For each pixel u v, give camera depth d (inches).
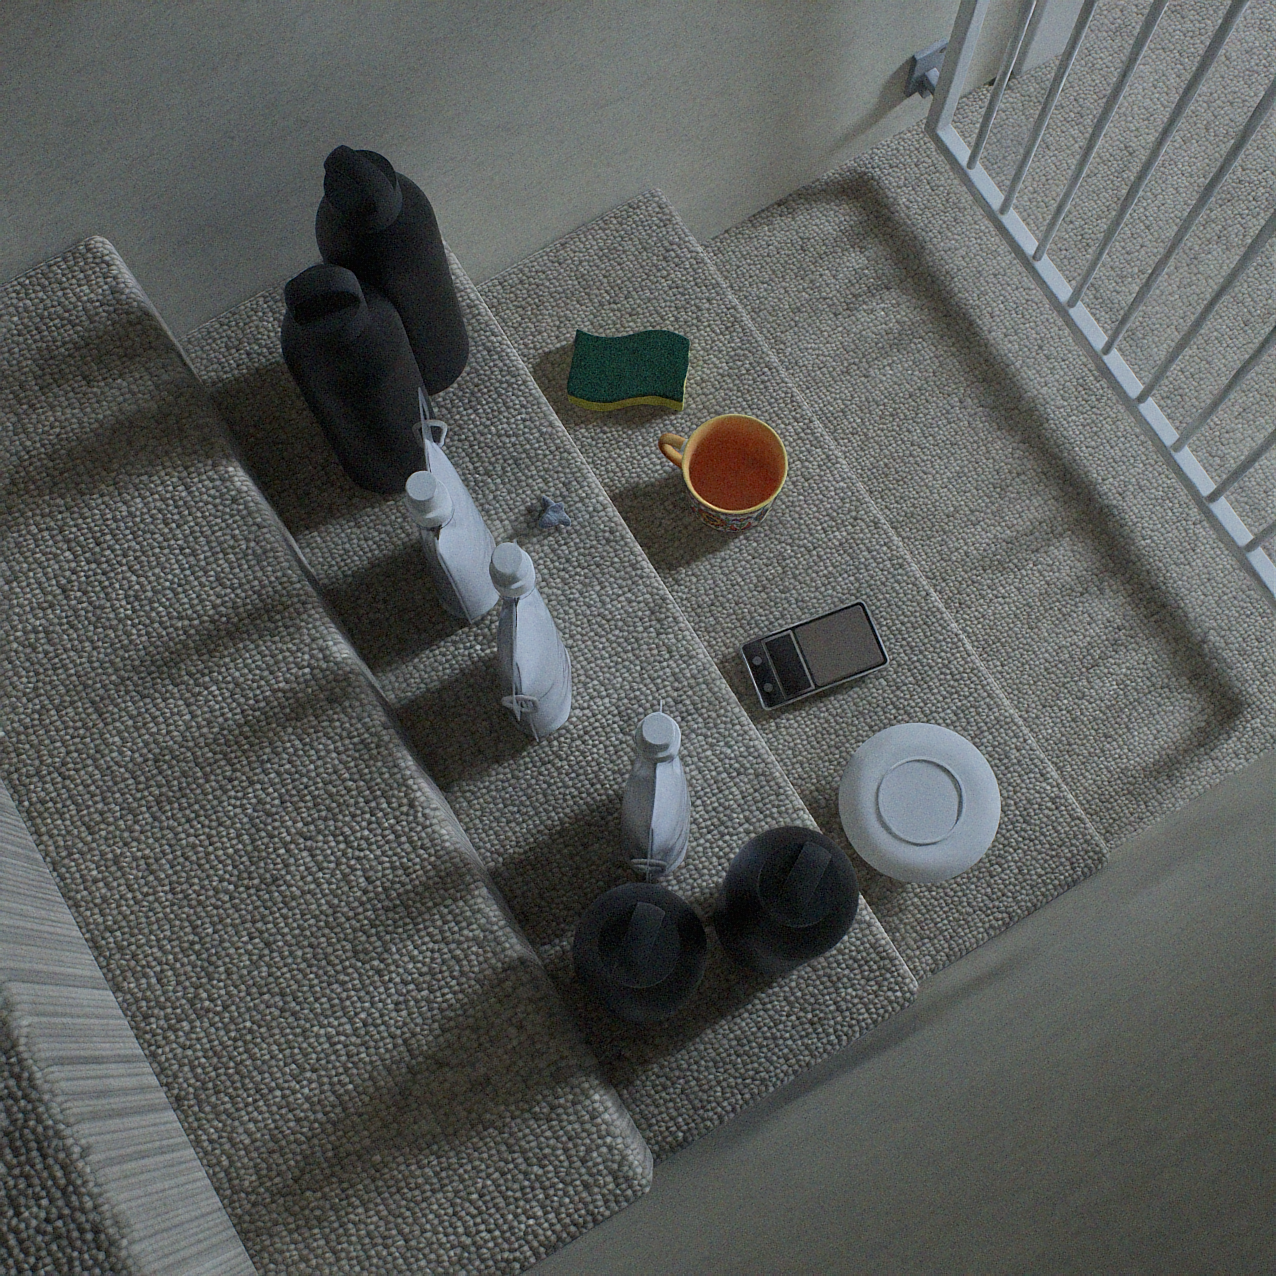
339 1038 41.49
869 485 68.16
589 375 60.43
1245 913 24.91
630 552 52.11
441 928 42.08
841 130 68.55
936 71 67.07
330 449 53.09
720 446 59.72
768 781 50.32
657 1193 39.32
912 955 56.37
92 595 44.31
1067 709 65.83
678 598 59.46
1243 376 57.79
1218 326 69.49
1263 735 65.43
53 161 43.48
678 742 40.53
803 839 40.44
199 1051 41.49
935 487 68.08
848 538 59.86
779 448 57.33
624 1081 48.36
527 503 52.54
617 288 62.31
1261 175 71.06
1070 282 70.08
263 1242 40.40
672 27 54.36
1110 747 65.44
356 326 42.86
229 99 45.19
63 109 41.95
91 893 42.46
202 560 44.48
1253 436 68.33
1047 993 30.52
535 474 52.76
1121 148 71.49
